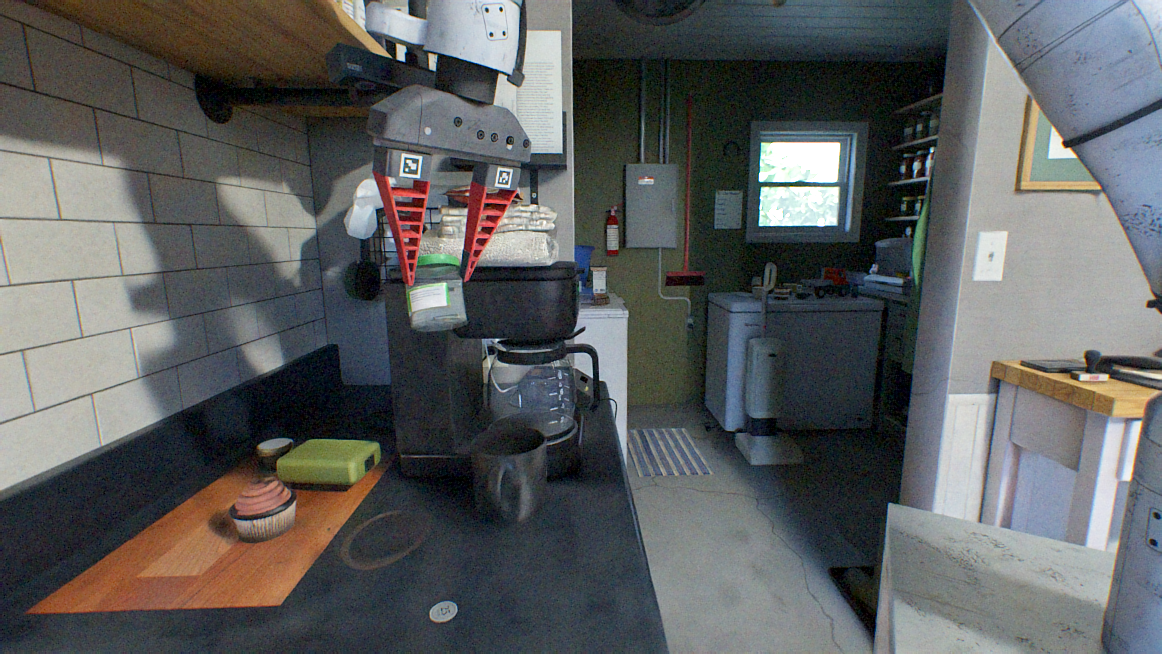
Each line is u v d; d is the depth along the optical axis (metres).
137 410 0.634
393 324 0.661
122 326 0.615
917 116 3.264
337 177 1.071
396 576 0.504
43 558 0.498
